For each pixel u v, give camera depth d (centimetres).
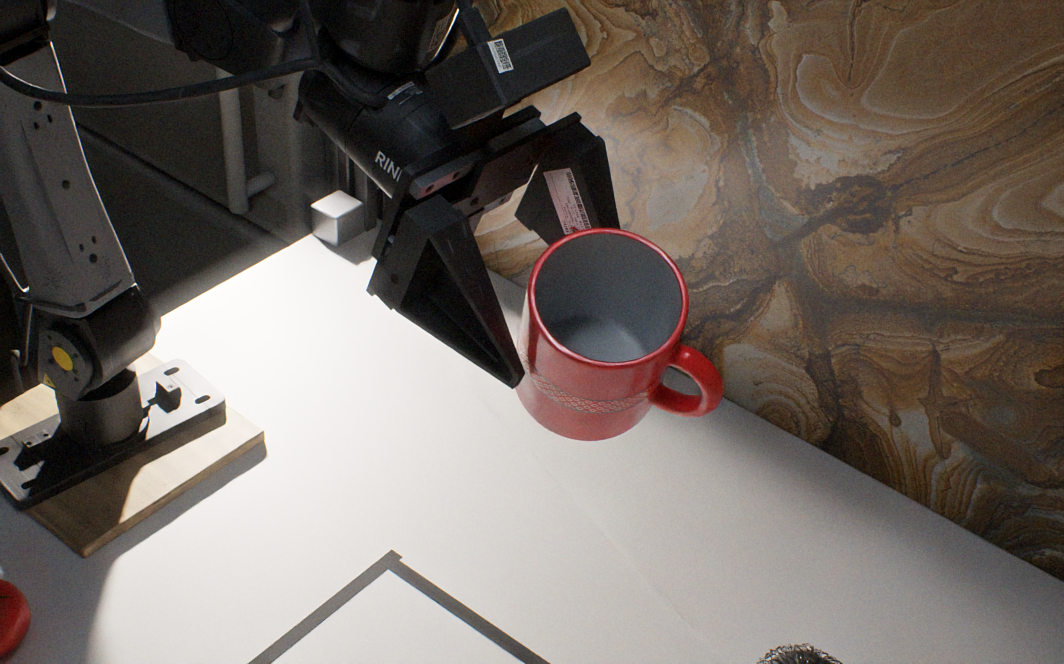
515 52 67.7
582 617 105.1
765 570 109.7
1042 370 102.6
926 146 100.0
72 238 100.8
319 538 109.8
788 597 107.7
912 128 100.1
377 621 103.8
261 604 104.4
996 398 106.4
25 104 95.4
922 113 99.0
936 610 107.5
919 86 98.2
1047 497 107.7
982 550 112.6
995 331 103.6
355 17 72.0
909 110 99.6
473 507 113.2
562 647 102.8
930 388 110.0
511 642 102.9
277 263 137.2
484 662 101.4
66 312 102.8
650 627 104.7
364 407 121.8
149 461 113.7
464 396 123.6
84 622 102.2
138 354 108.0
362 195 139.4
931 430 111.9
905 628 105.9
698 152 114.0
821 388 117.4
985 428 108.4
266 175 161.6
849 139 104.0
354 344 128.3
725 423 122.7
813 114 105.0
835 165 105.9
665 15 109.6
